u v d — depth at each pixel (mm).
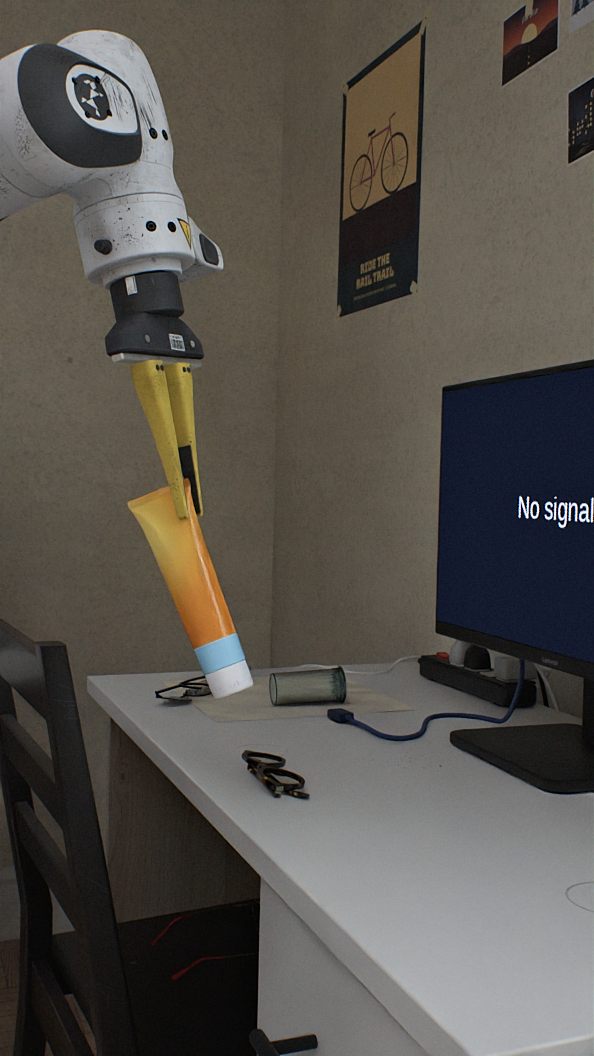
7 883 2345
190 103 2435
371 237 2047
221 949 1303
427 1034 574
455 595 1306
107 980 959
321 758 1107
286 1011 807
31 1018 1312
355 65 2128
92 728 2413
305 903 741
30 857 1302
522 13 1566
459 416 1301
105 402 2393
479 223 1676
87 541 2391
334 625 2202
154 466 2440
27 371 2327
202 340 2469
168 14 2407
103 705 1430
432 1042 568
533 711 1372
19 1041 1310
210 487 2491
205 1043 1082
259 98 2495
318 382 2296
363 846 837
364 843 844
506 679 1398
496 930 682
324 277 2270
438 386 1796
